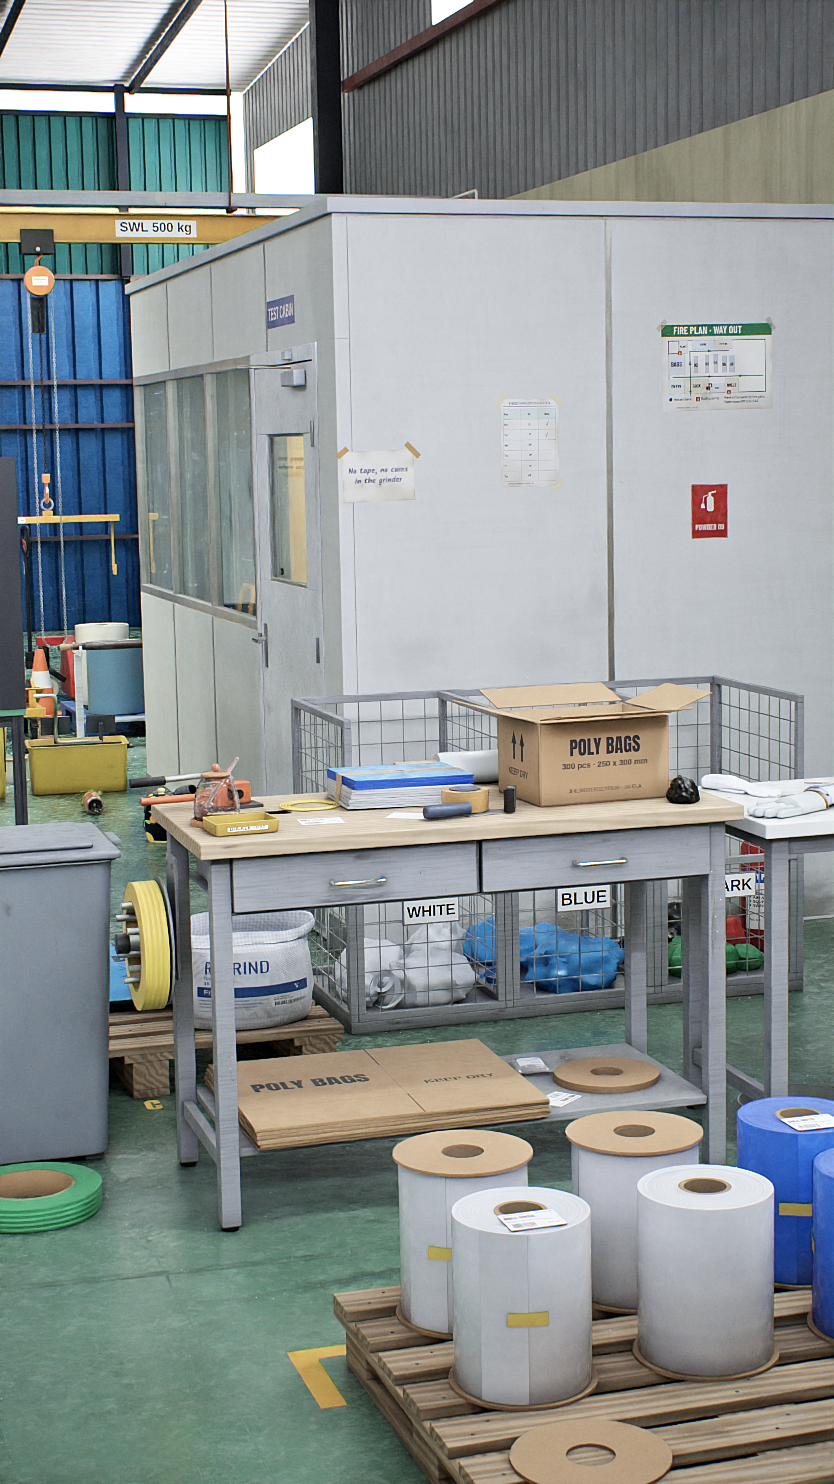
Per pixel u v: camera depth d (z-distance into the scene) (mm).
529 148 14074
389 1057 5538
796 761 6992
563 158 13520
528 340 7530
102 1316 4533
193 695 10001
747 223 7716
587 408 7623
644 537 7742
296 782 7145
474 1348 3753
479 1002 6774
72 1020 5431
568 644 7706
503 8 14385
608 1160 4112
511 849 5074
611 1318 4177
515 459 7566
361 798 5234
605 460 7665
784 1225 4227
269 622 8475
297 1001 6223
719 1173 3976
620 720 5274
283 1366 4270
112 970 6465
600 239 7563
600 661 7749
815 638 7986
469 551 7558
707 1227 3795
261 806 5312
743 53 11087
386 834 4953
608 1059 5588
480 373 7494
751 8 11005
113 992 6386
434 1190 4009
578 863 5095
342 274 7314
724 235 7696
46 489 13555
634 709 5489
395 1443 3932
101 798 10759
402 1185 4076
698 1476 3475
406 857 5001
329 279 7352
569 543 7662
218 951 4912
